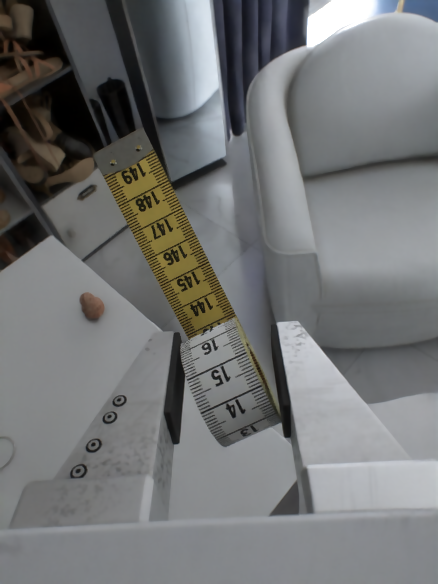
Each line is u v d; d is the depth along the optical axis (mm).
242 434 120
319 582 59
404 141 1262
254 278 1644
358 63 1156
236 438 121
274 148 1054
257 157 1069
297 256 940
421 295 1045
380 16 1147
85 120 1520
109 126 2015
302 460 93
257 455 346
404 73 1166
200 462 349
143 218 139
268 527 66
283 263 967
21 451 373
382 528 64
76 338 431
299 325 131
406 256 1055
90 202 1653
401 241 1085
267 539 64
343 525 65
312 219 1206
